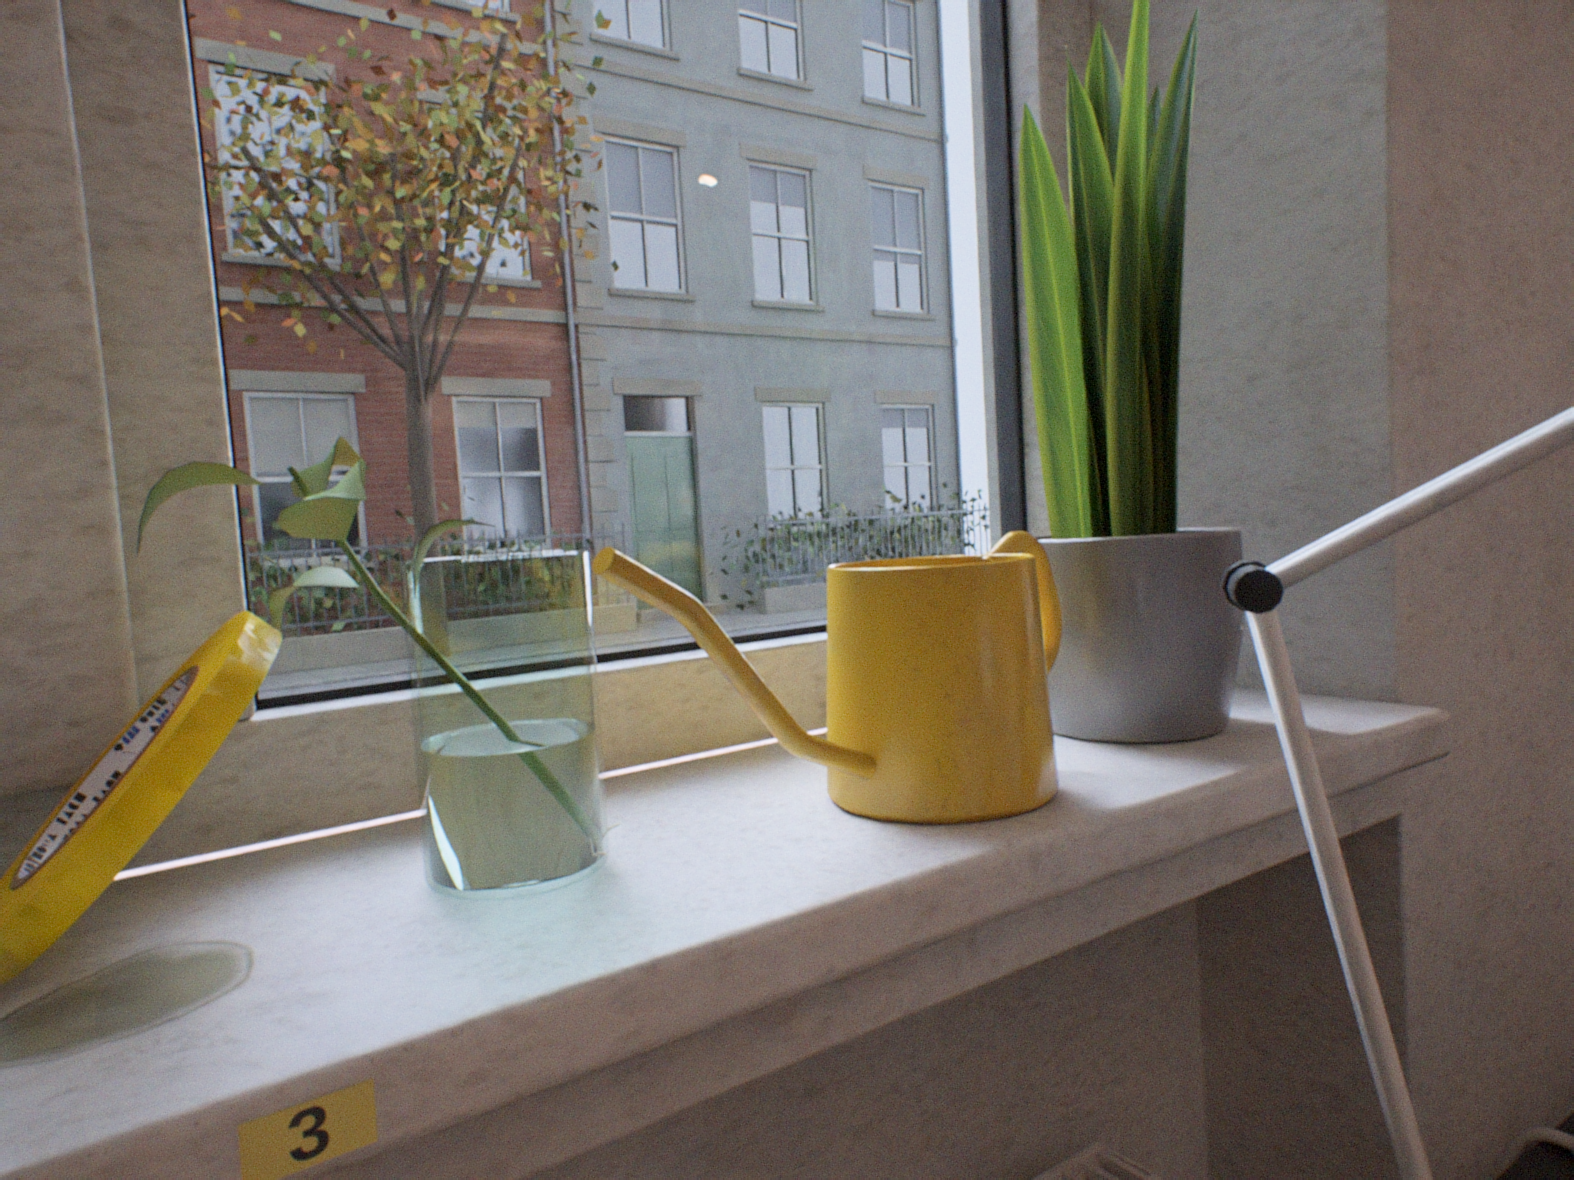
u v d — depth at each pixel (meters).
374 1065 0.270
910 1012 0.413
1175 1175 0.743
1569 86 0.735
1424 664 0.642
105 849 0.298
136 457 0.433
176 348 0.440
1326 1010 0.679
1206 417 0.710
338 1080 0.265
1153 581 0.533
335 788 0.479
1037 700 0.446
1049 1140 0.668
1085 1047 0.686
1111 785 0.477
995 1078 0.640
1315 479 0.654
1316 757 0.521
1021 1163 0.654
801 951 0.344
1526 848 0.727
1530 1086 0.735
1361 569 0.636
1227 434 0.699
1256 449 0.683
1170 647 0.536
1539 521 0.728
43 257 0.396
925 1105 0.607
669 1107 0.352
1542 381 0.725
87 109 0.422
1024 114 0.571
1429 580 0.643
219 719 0.320
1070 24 0.745
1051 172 0.574
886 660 0.435
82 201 0.404
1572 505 0.758
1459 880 0.672
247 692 0.330
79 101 0.421
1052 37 0.735
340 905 0.380
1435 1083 0.658
